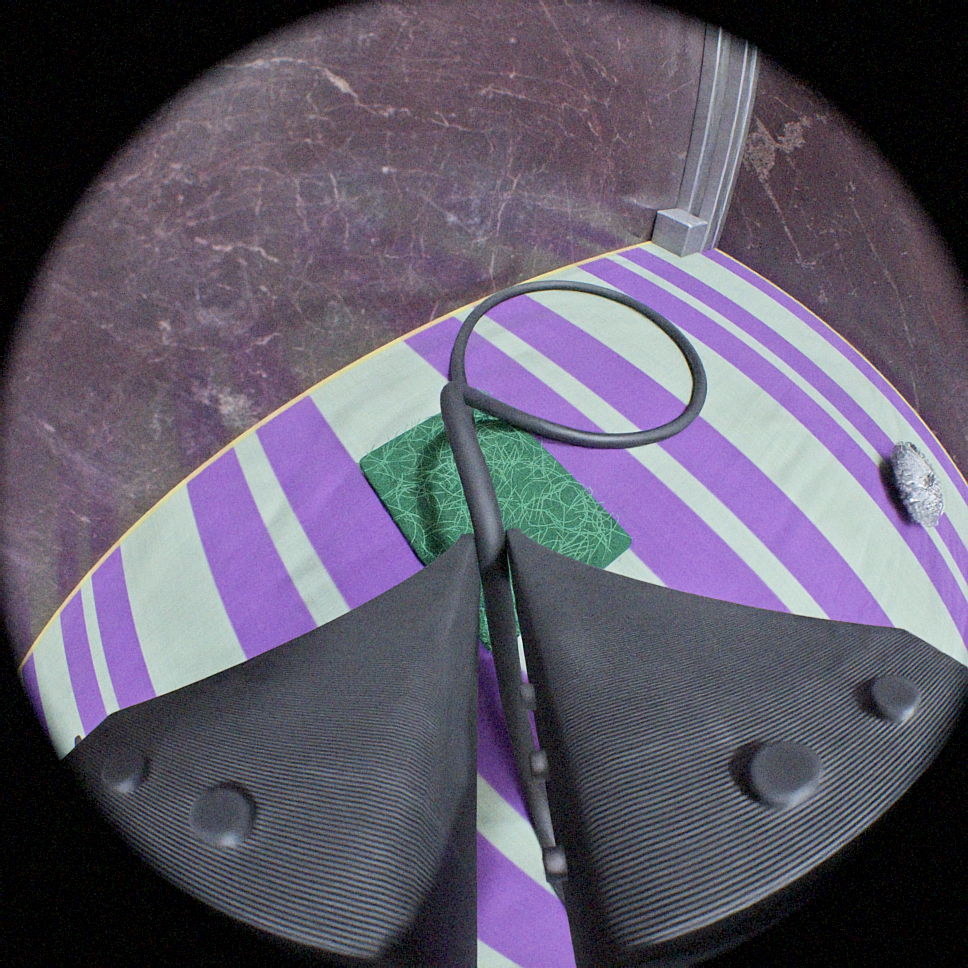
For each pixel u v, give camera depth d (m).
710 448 0.176
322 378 0.199
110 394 0.106
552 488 0.155
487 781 0.108
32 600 0.097
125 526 0.148
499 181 0.172
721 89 0.152
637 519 0.157
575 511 0.150
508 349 0.209
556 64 0.117
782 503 0.161
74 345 0.078
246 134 0.077
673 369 0.205
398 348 0.211
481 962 0.062
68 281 0.059
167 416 0.139
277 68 0.059
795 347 0.229
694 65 0.138
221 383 0.154
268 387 0.177
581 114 0.156
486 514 0.087
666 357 0.210
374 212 0.146
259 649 0.128
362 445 0.177
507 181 0.175
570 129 0.163
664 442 0.178
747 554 0.148
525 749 0.099
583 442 0.171
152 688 0.111
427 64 0.092
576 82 0.132
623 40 0.108
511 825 0.099
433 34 0.077
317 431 0.182
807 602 0.135
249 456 0.175
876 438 0.186
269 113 0.076
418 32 0.074
